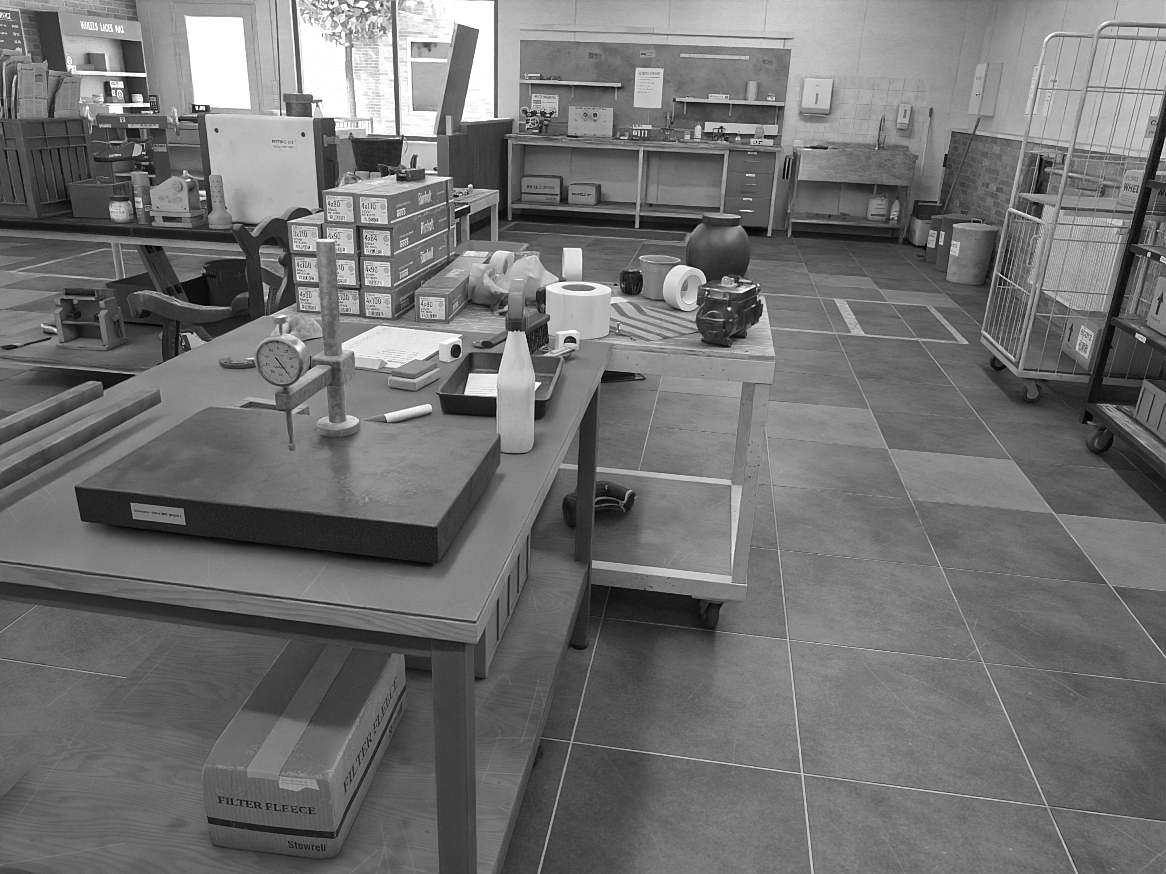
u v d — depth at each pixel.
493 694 1.646
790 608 2.442
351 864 1.272
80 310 3.944
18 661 2.087
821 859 1.631
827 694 2.091
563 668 2.148
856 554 2.751
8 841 1.281
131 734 1.505
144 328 4.237
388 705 1.473
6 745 1.821
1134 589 2.608
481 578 1.002
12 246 7.097
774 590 2.530
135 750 1.469
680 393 4.183
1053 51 6.755
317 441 1.204
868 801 1.772
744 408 2.652
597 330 2.034
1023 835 1.701
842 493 3.178
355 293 2.130
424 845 1.310
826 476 3.318
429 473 1.119
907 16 8.747
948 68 8.858
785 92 9.160
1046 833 1.707
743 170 8.899
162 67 10.119
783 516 2.984
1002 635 2.354
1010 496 3.210
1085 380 4.123
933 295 6.622
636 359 2.015
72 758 1.445
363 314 2.135
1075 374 4.140
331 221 2.074
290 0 9.645
